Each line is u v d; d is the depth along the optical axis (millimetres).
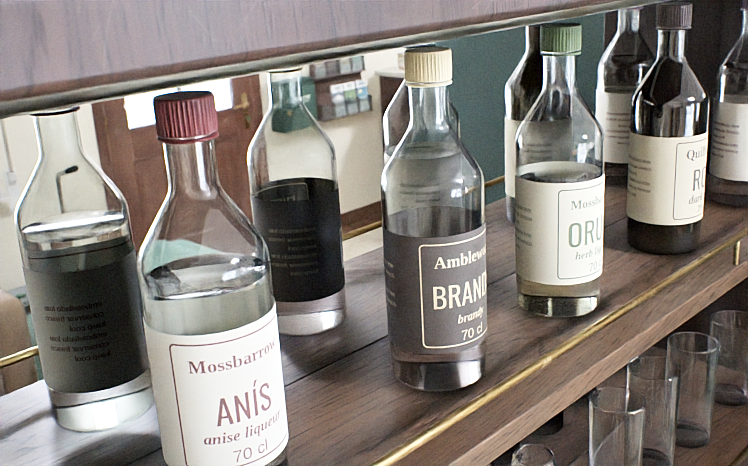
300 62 726
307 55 730
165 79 637
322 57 743
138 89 623
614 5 1067
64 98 585
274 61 706
